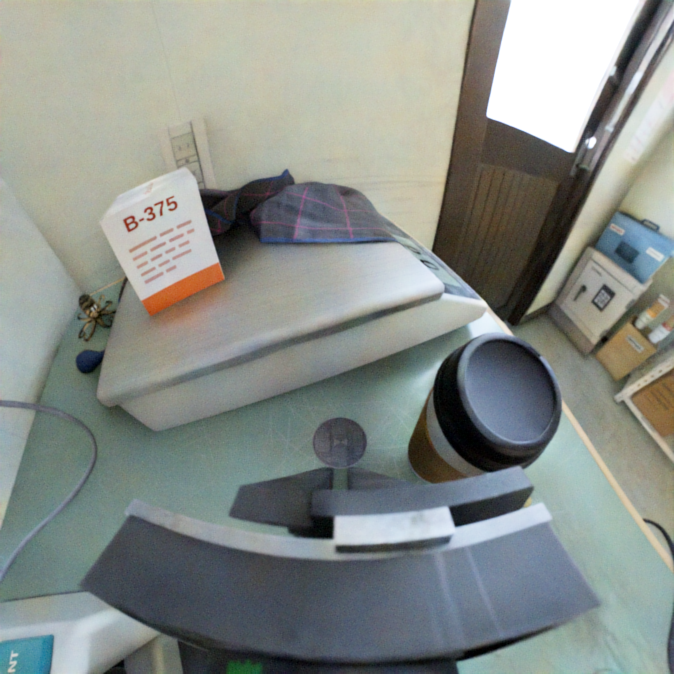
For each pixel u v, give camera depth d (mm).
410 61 243
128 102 173
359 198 254
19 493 112
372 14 178
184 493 147
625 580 74
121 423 178
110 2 93
